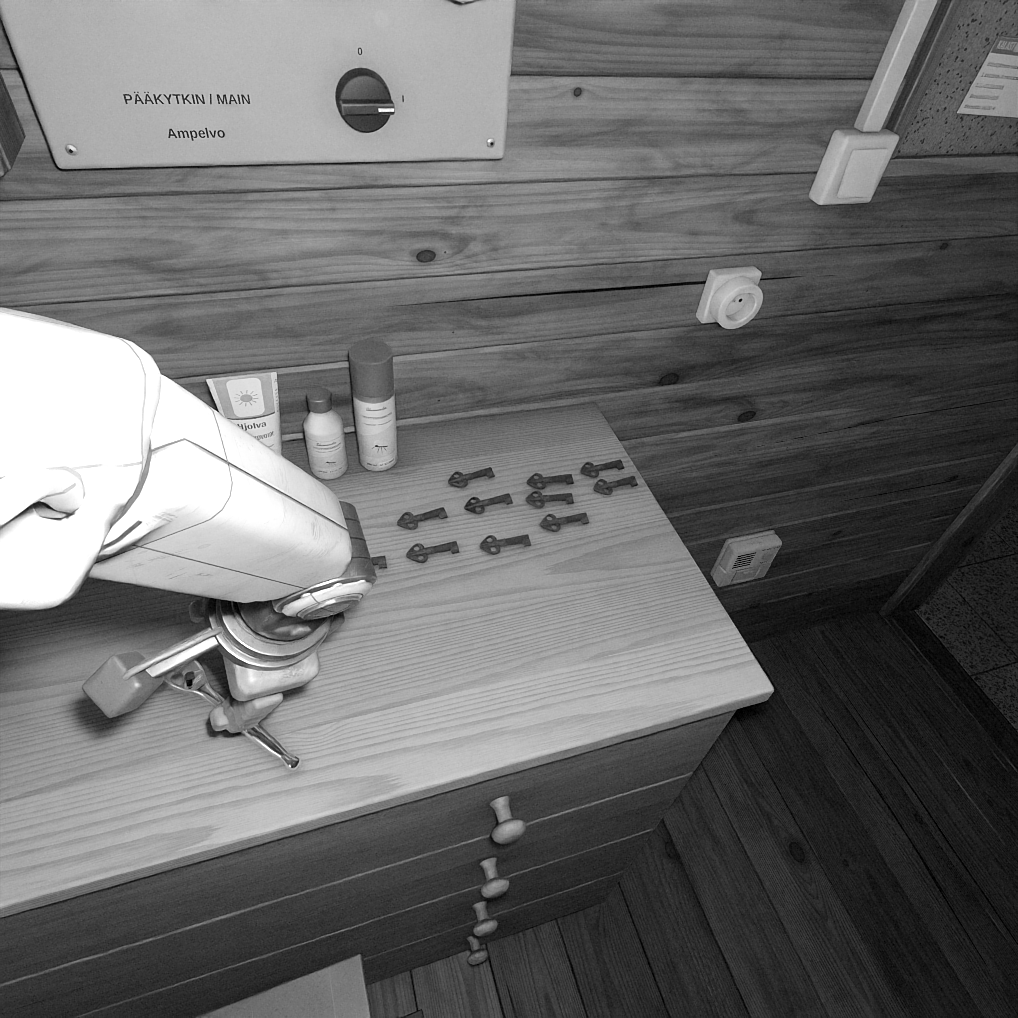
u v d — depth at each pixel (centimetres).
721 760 151.0
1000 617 186.8
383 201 66.6
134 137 52.8
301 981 49.1
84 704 58.1
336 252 68.8
